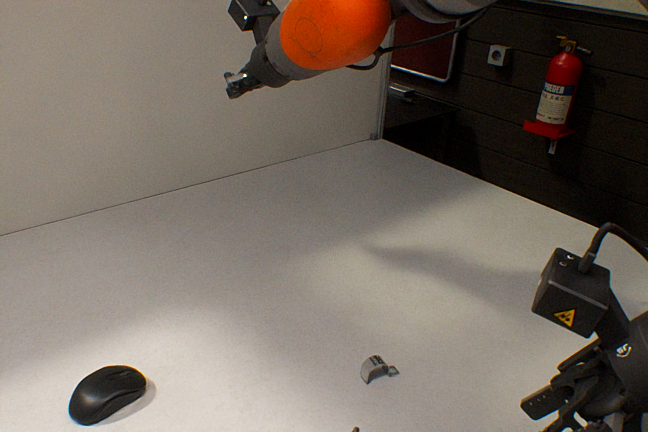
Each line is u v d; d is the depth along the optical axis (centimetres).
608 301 43.3
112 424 76.5
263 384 84.6
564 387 53.4
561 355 94.3
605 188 205.1
